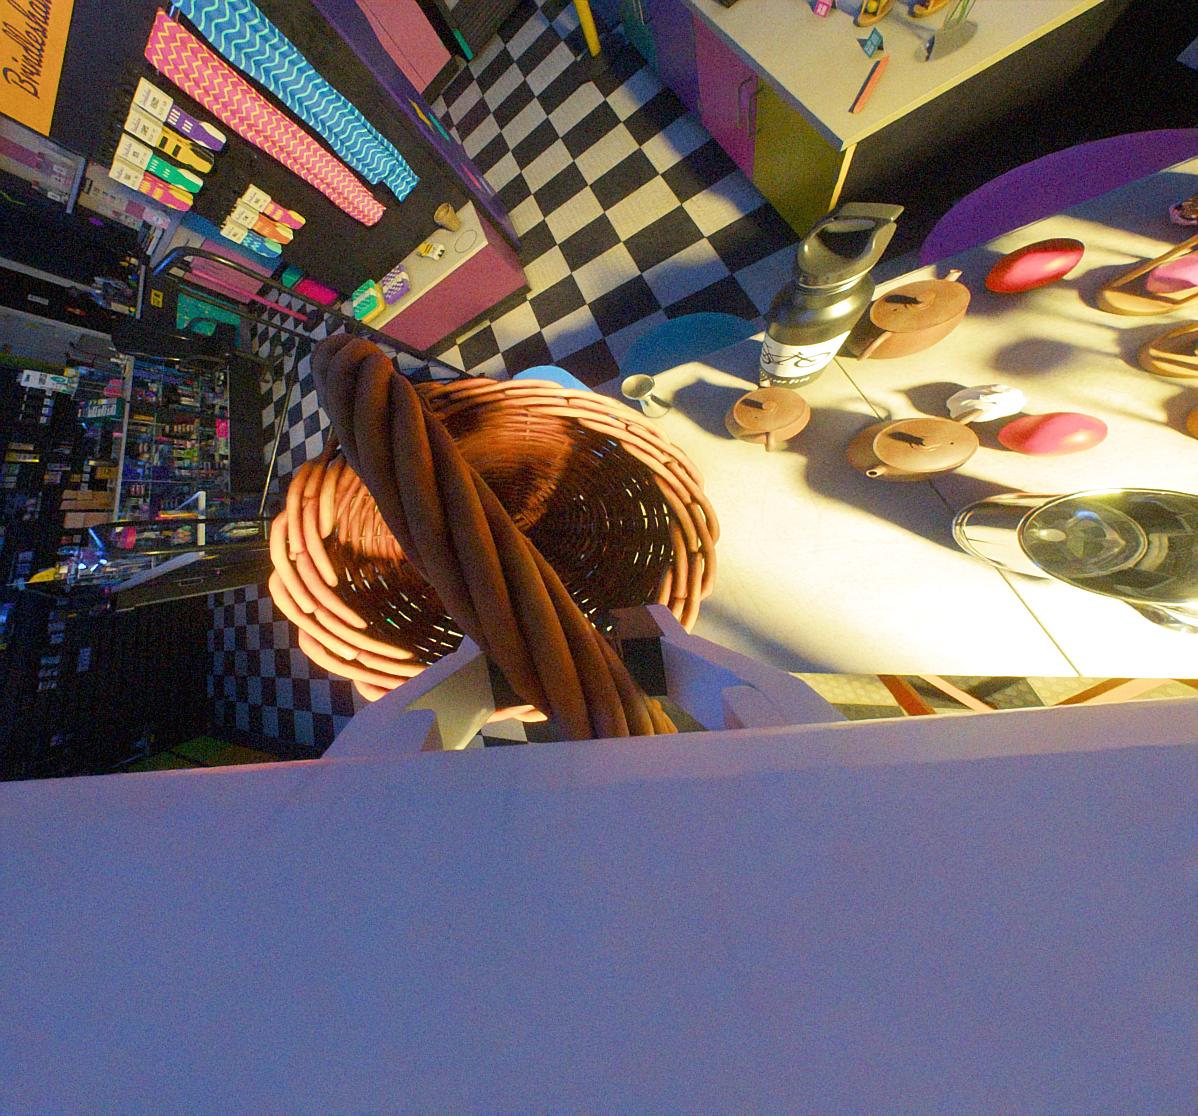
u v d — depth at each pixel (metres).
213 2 0.871
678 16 1.187
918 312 0.325
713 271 1.395
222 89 1.018
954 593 0.343
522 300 1.925
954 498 0.352
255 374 3.839
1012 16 0.674
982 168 0.950
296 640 2.731
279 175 1.374
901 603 0.362
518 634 0.051
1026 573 0.296
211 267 3.602
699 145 1.495
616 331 1.591
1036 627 0.315
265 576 2.937
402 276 1.774
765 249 1.303
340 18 1.111
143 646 3.335
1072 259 0.303
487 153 2.256
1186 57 0.611
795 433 0.395
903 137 0.814
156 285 3.424
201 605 3.786
